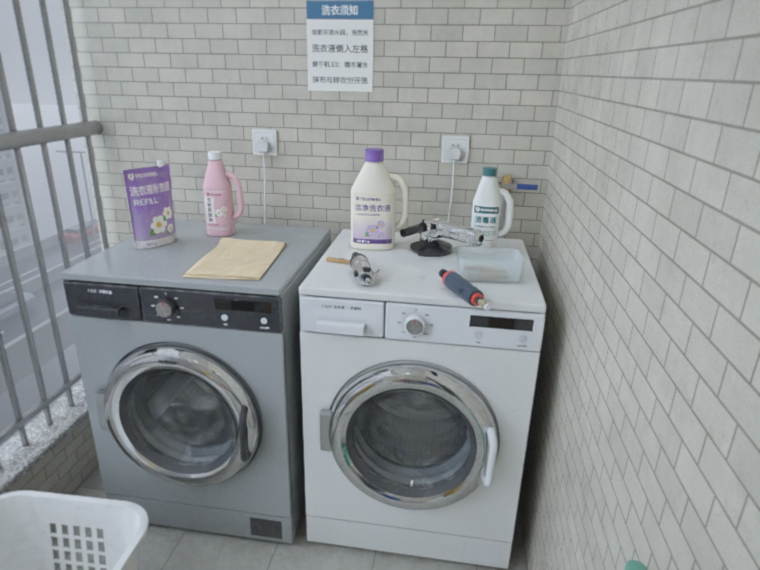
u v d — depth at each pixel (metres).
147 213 1.604
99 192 1.976
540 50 1.642
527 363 1.348
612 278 0.996
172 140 1.922
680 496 0.660
